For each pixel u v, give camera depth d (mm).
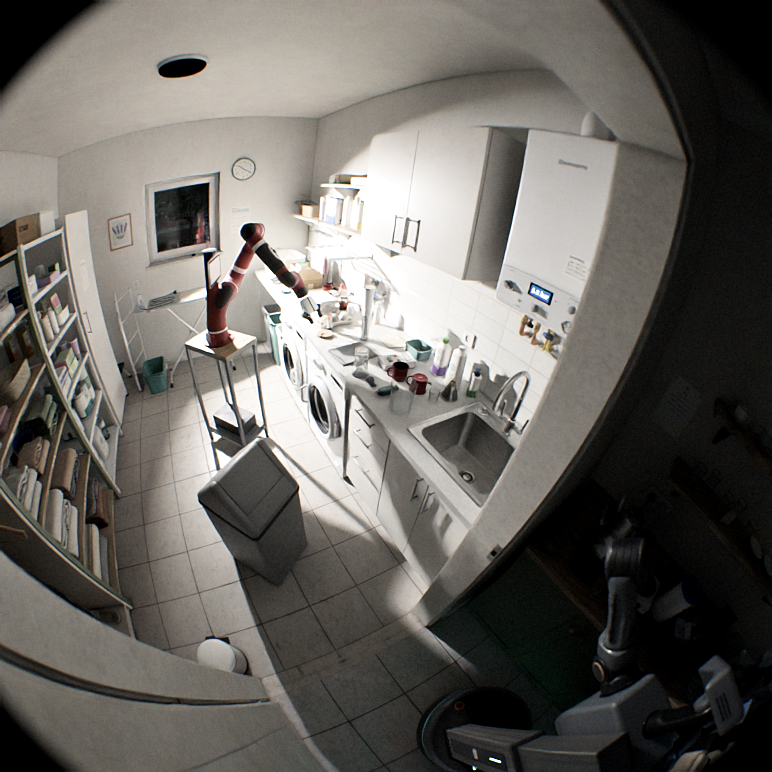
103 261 2025
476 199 1006
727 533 523
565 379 551
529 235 921
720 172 366
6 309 606
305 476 2217
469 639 1382
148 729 165
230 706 548
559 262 863
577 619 829
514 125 979
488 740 507
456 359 1585
